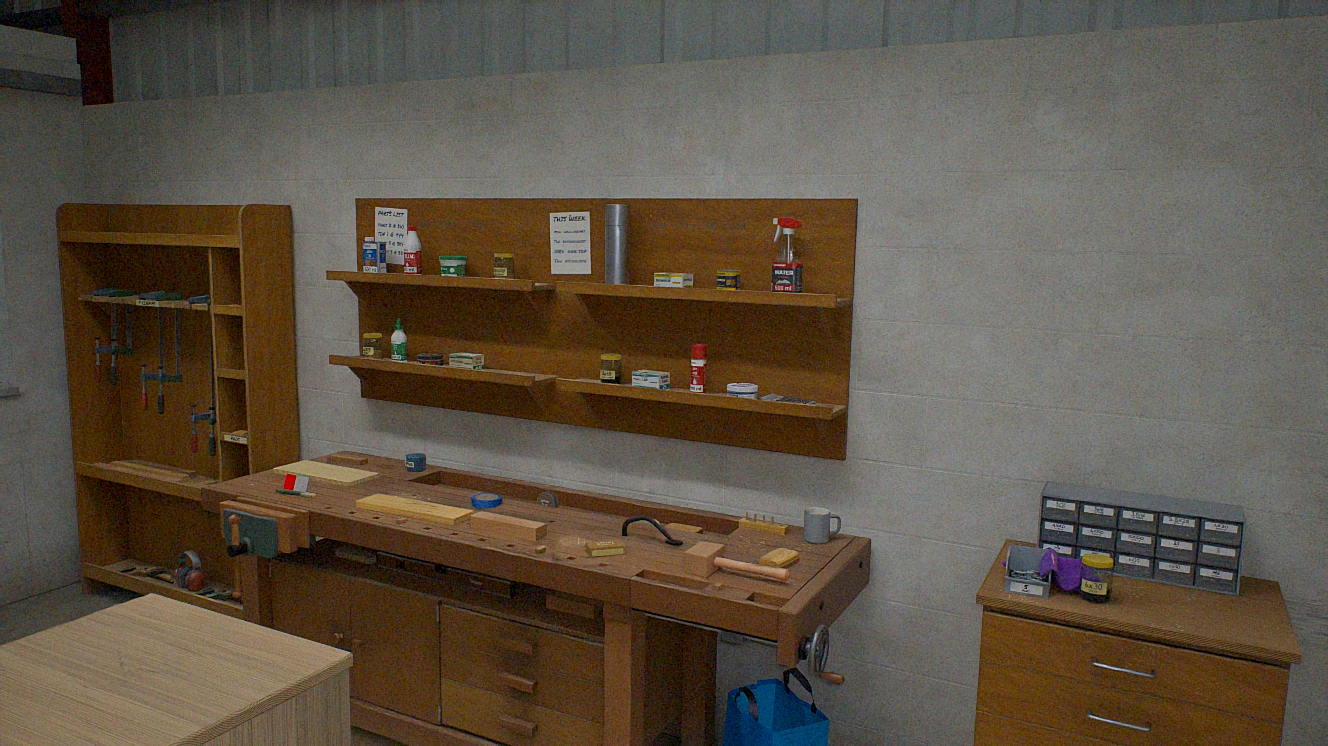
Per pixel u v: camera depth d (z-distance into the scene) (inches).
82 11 184.82
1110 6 107.73
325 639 133.35
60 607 179.94
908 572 118.96
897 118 113.09
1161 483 104.46
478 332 145.12
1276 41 94.97
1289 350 97.50
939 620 117.83
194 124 170.73
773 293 115.12
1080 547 102.15
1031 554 100.35
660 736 137.93
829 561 111.23
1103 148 103.27
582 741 114.30
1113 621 89.23
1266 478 99.77
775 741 115.39
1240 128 97.23
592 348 135.86
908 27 118.59
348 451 160.64
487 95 140.26
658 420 132.19
